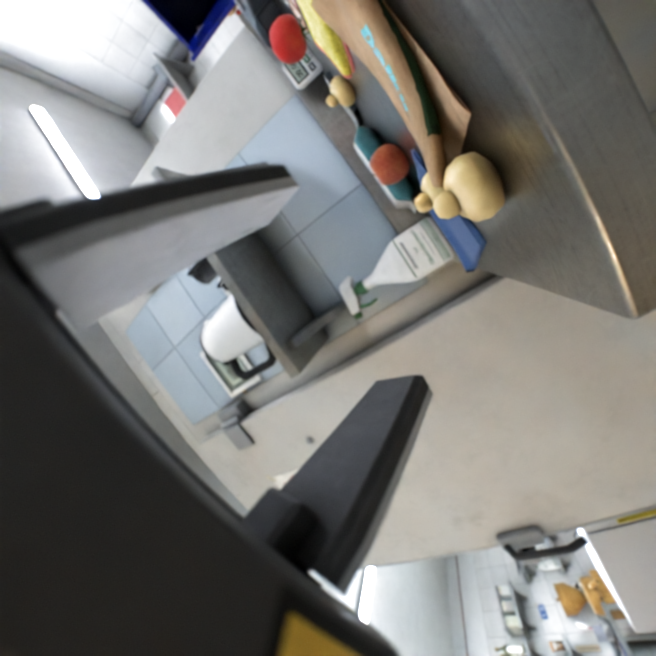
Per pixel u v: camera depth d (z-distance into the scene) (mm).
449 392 668
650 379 513
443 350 637
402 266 559
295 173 653
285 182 63
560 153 97
